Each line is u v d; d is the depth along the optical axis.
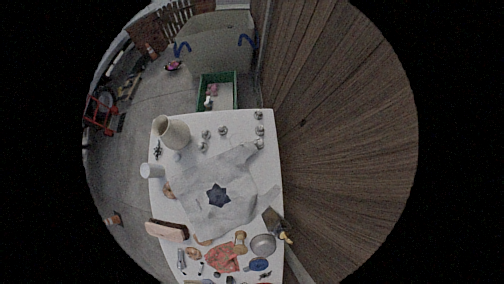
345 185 0.224
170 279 0.604
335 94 0.253
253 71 1.562
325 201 0.300
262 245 0.360
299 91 0.453
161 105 1.338
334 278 0.115
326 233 0.254
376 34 0.066
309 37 0.285
